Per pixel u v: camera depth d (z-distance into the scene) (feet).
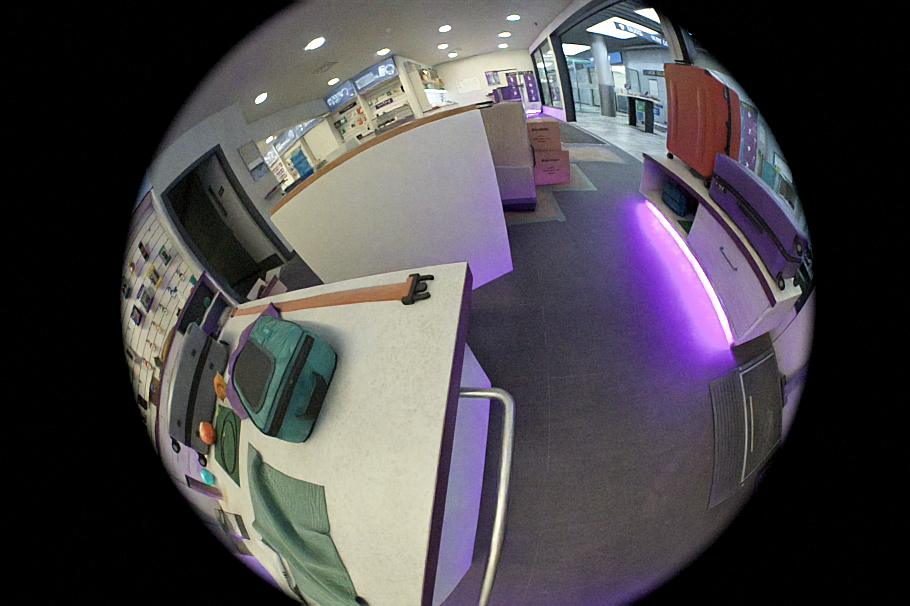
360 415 0.761
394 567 0.300
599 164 5.609
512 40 8.524
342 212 1.908
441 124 1.664
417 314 1.021
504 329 2.927
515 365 2.575
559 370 2.375
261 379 0.620
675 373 1.778
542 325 2.805
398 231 2.345
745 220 0.904
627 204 3.947
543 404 2.187
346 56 4.883
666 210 2.965
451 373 0.800
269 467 0.599
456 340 0.886
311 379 0.763
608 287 2.848
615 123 11.159
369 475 0.588
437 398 0.746
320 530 0.378
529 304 3.063
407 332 0.970
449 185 2.188
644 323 2.335
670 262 2.720
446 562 0.679
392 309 1.087
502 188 4.122
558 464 1.714
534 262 3.535
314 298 1.369
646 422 1.620
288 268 7.006
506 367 2.590
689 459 1.034
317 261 2.130
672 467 1.109
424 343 0.910
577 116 14.049
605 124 10.747
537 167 4.842
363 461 0.628
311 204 1.684
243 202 4.766
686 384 1.623
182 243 2.124
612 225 3.628
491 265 3.290
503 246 3.113
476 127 1.792
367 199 1.939
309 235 1.886
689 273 2.456
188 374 0.712
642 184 3.469
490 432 2.145
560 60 7.526
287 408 0.616
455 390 0.821
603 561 0.643
